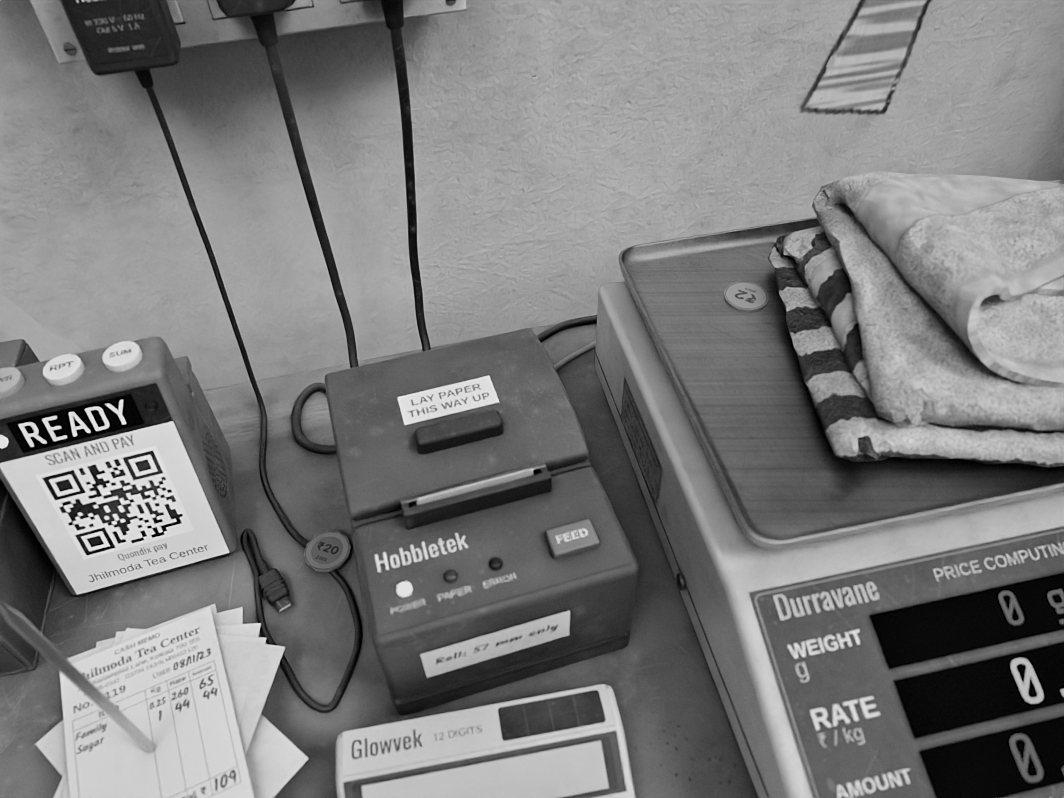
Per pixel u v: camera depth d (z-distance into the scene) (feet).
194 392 1.476
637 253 1.568
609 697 1.213
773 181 1.961
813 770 1.040
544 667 1.302
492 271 1.951
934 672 1.094
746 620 1.116
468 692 1.284
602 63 1.635
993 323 1.200
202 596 1.466
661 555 1.492
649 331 1.424
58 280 1.690
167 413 1.317
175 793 1.157
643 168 1.842
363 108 1.582
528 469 1.250
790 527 1.146
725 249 1.588
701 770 1.232
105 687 1.269
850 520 1.151
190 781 1.168
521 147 1.728
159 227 1.659
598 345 1.681
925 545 1.168
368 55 1.511
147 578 1.496
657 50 1.644
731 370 1.363
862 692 1.081
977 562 1.159
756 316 1.453
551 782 1.153
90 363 1.298
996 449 1.168
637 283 1.527
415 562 1.176
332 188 1.690
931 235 1.198
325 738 1.284
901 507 1.163
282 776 1.191
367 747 1.171
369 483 1.243
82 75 1.417
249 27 1.318
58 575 1.507
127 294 1.754
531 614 1.159
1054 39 1.861
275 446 1.705
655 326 1.439
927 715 1.071
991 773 1.045
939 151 2.020
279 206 1.690
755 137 1.856
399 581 1.155
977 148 2.044
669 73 1.687
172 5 1.266
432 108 1.617
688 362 1.379
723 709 1.294
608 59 1.632
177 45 1.263
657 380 1.412
